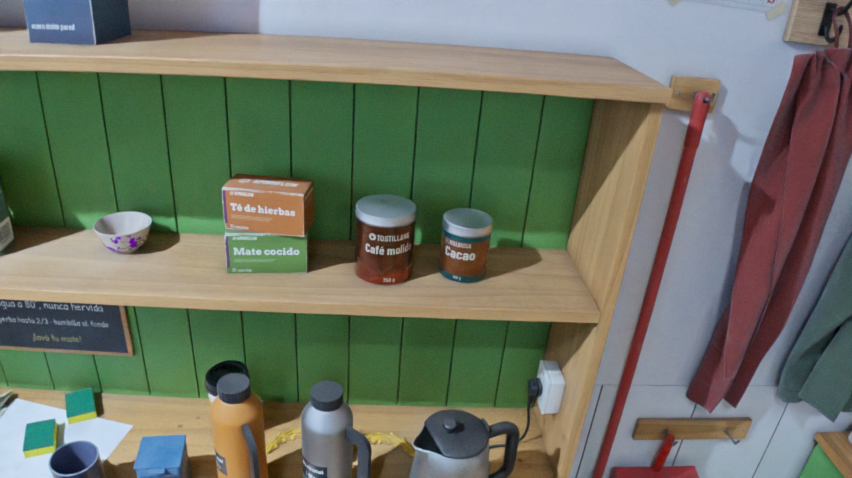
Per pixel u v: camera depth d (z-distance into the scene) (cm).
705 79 104.1
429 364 129.8
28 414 122.5
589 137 107.6
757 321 115.5
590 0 98.9
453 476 96.0
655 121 84.1
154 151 106.1
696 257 122.3
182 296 94.2
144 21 97.5
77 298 93.4
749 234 111.2
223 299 94.5
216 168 108.0
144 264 102.1
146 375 128.7
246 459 101.0
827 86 97.4
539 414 131.7
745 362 128.9
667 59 103.8
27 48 78.6
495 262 111.6
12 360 125.6
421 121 105.7
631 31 101.4
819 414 145.0
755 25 101.4
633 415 141.5
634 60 103.7
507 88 79.8
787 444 149.3
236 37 93.9
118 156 106.2
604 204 99.2
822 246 122.5
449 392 133.6
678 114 108.4
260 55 81.0
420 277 104.8
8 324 120.4
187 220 112.4
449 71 79.0
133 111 102.6
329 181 110.1
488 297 100.4
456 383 132.5
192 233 113.6
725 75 105.4
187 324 122.9
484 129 106.8
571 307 99.3
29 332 121.5
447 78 78.9
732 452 149.3
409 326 125.1
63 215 111.3
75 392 126.7
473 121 106.0
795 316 130.5
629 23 100.8
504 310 97.5
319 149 107.2
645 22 100.8
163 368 127.8
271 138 106.0
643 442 145.8
